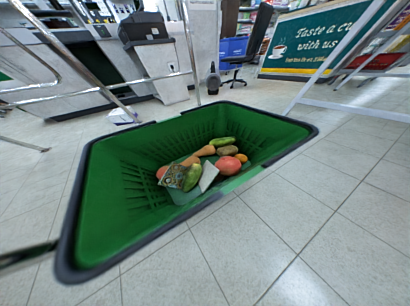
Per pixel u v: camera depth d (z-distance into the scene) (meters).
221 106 0.330
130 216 0.164
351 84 1.345
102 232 0.119
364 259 0.302
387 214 0.371
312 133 0.170
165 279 0.310
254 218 0.399
